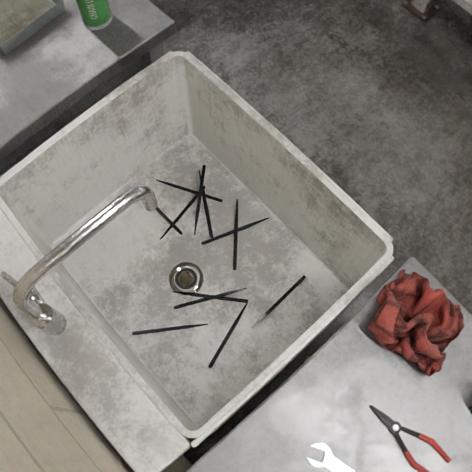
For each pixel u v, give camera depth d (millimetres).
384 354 855
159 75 1110
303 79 2132
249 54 2178
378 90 2116
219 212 1325
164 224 1314
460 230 1897
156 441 825
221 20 2249
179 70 1144
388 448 800
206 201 1316
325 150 2013
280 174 1121
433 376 840
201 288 1257
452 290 1816
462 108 2091
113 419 837
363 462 793
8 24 1111
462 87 2130
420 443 802
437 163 1996
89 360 872
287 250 1290
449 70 2162
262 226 1312
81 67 1063
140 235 1304
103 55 1073
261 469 791
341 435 809
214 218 1320
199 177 1332
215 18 2253
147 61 1212
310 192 1061
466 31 2248
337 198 983
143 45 1092
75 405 866
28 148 1169
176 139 1378
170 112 1257
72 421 764
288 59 2169
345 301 907
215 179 1357
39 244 1049
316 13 2267
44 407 687
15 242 947
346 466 786
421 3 2227
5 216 967
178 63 1121
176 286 1257
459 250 1869
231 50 2186
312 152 2010
